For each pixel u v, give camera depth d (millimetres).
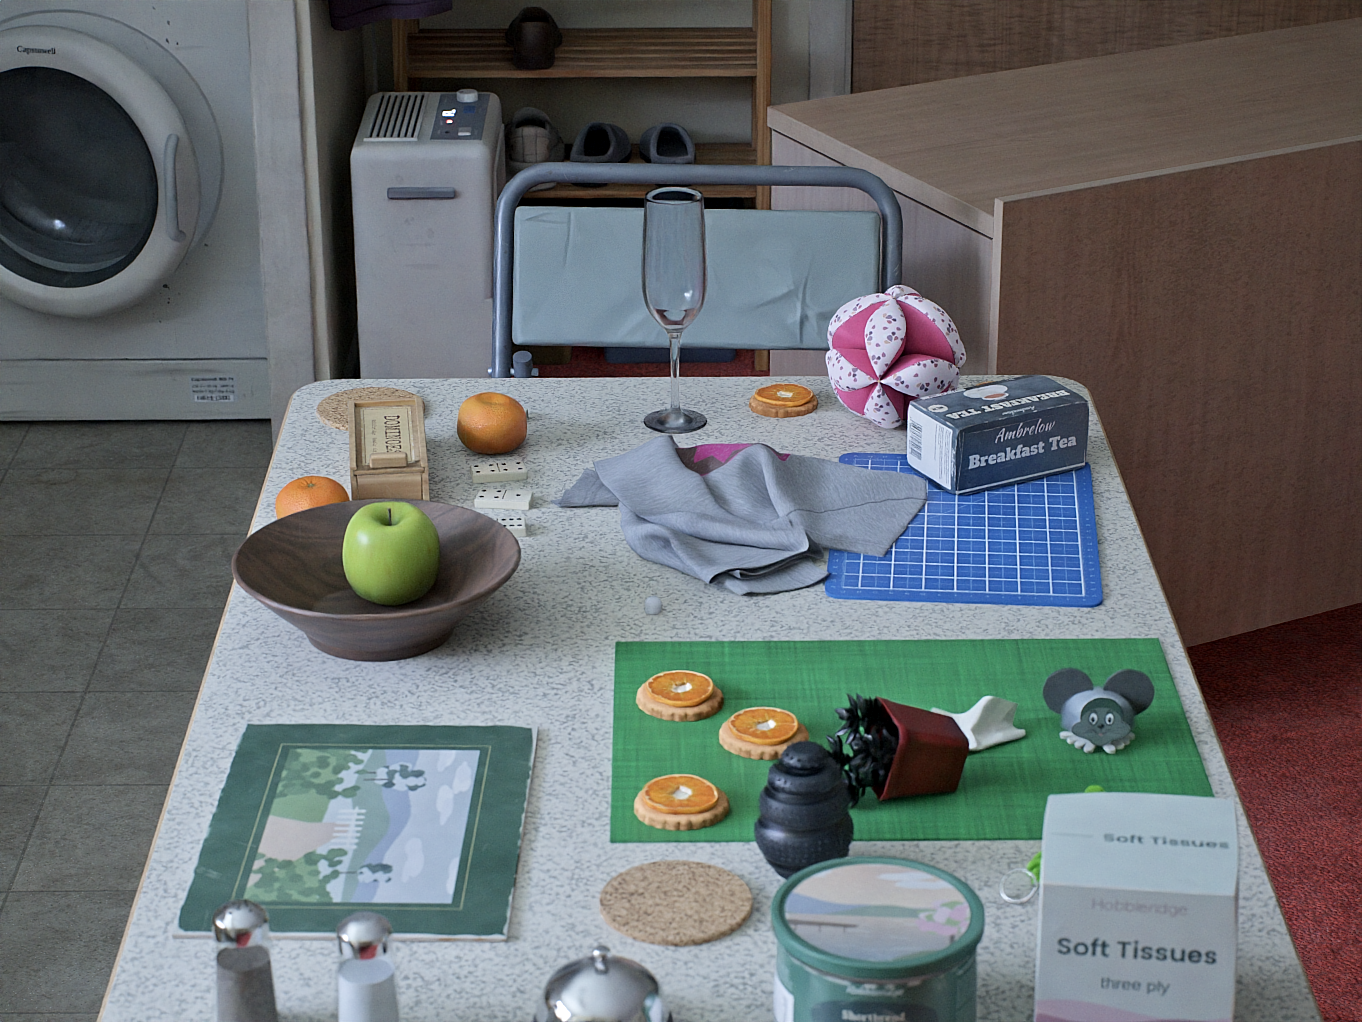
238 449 4592
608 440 2664
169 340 4612
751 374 4887
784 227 3174
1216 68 3782
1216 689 3835
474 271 4424
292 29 4218
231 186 4514
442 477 2587
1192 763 2100
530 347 4913
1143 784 2072
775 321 3176
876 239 3169
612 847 1998
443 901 1926
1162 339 3377
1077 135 3508
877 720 2050
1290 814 3534
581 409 2734
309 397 2764
